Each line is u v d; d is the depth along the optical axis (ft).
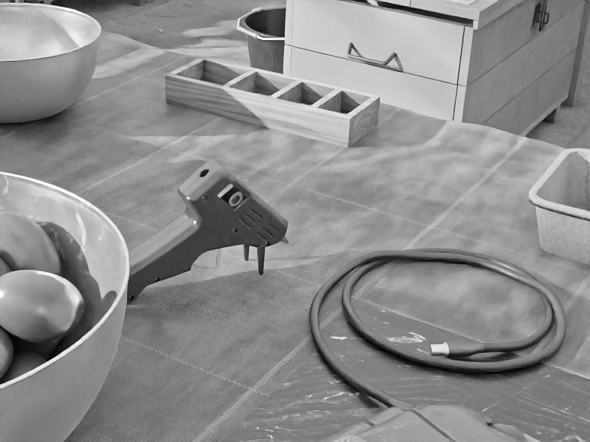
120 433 2.337
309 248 3.112
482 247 3.160
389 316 2.795
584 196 3.401
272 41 10.330
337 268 3.016
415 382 2.544
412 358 2.605
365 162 3.658
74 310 2.255
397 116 4.037
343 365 2.550
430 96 8.451
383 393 2.441
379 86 8.653
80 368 1.950
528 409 2.471
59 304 2.231
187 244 2.791
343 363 2.599
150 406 2.426
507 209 3.393
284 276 2.960
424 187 3.509
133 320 2.733
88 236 2.428
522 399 2.504
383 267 3.032
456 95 8.347
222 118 3.949
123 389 2.477
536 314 2.846
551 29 9.825
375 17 8.424
